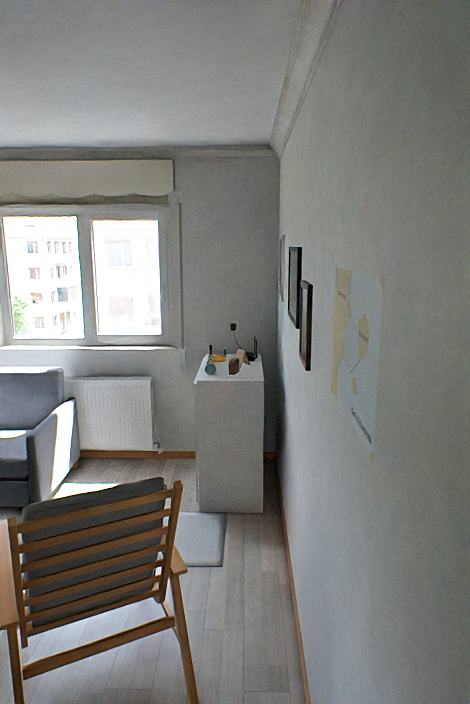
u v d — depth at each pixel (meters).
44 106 2.637
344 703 1.289
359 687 1.120
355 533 1.163
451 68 0.623
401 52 0.824
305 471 2.144
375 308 0.982
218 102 2.576
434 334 0.677
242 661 2.227
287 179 3.114
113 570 1.939
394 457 0.859
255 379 3.283
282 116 2.751
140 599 2.118
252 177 3.839
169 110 2.727
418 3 0.743
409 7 0.784
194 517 3.390
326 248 1.592
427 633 0.701
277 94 2.442
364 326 1.073
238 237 3.938
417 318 0.745
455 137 0.610
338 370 1.375
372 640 1.005
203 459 3.382
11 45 1.827
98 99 2.514
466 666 0.577
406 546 0.794
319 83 1.752
